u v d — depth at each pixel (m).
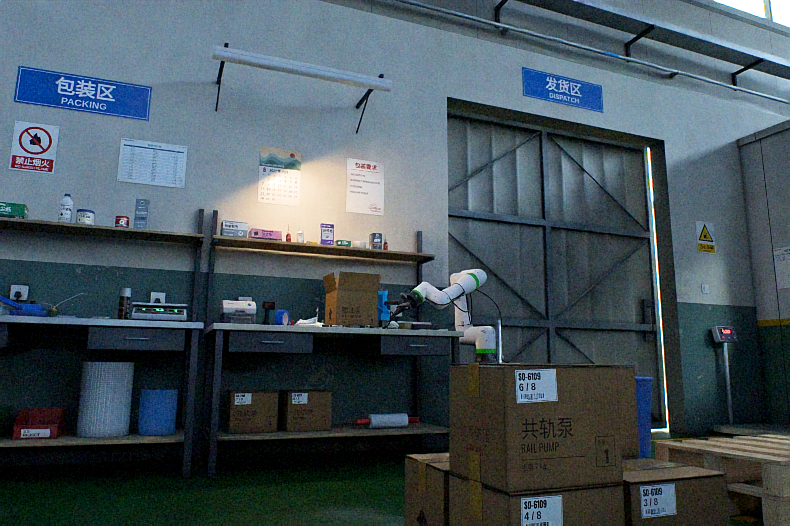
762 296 5.752
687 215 5.654
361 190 4.395
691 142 5.844
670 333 5.460
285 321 3.681
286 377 3.966
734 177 6.005
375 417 3.684
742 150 6.076
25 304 3.128
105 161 3.755
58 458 3.392
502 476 1.099
